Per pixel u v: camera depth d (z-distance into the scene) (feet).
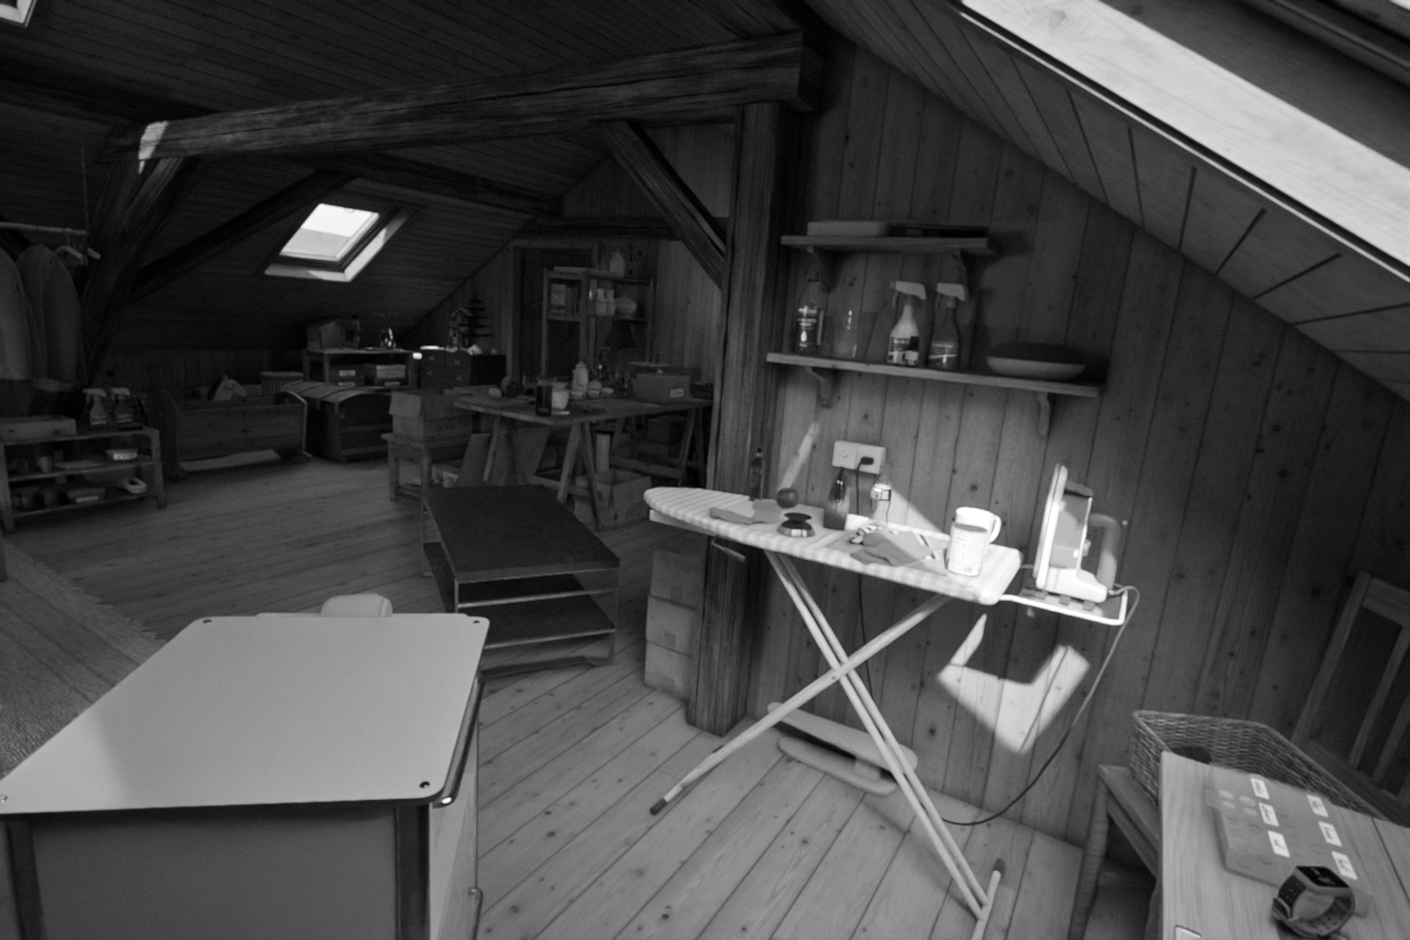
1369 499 5.298
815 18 6.660
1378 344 3.924
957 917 5.817
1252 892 2.918
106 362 20.268
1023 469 6.515
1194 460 5.828
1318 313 4.213
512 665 9.061
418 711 2.994
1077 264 6.066
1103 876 5.505
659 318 21.193
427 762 2.674
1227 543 5.791
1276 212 2.656
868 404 7.187
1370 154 2.380
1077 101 3.259
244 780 2.504
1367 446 5.262
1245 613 5.794
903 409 7.011
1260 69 2.494
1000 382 5.872
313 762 2.625
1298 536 5.546
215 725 2.797
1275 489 5.581
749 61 6.733
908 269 6.800
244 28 12.692
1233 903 2.852
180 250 16.137
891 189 6.778
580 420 13.517
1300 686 5.671
